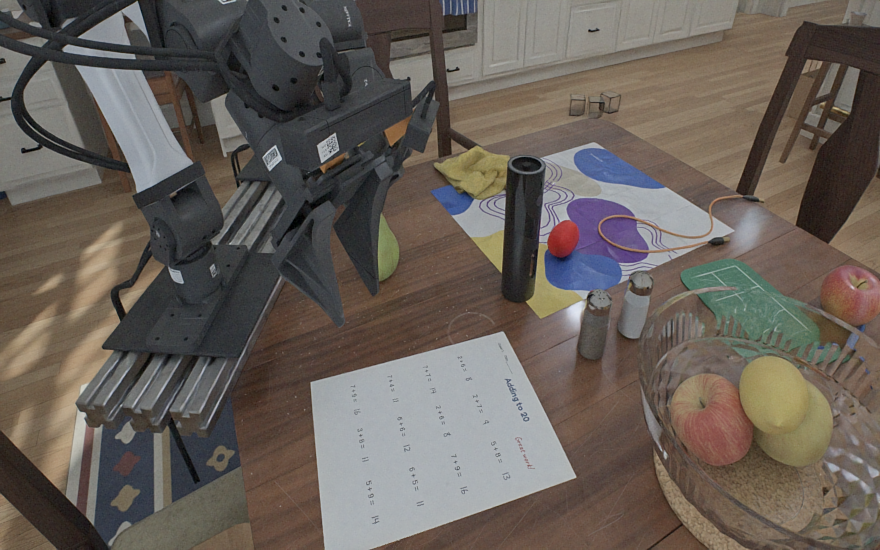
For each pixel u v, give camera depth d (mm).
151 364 615
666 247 847
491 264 823
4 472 650
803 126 2667
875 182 2619
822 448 477
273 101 410
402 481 536
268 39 374
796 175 2690
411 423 591
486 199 978
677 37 4282
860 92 1045
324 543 488
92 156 559
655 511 506
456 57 3392
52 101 2468
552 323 716
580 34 3785
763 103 3490
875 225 2311
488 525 500
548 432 577
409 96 423
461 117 3379
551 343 687
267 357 678
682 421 496
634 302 666
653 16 4046
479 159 1062
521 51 3607
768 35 4851
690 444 497
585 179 1031
